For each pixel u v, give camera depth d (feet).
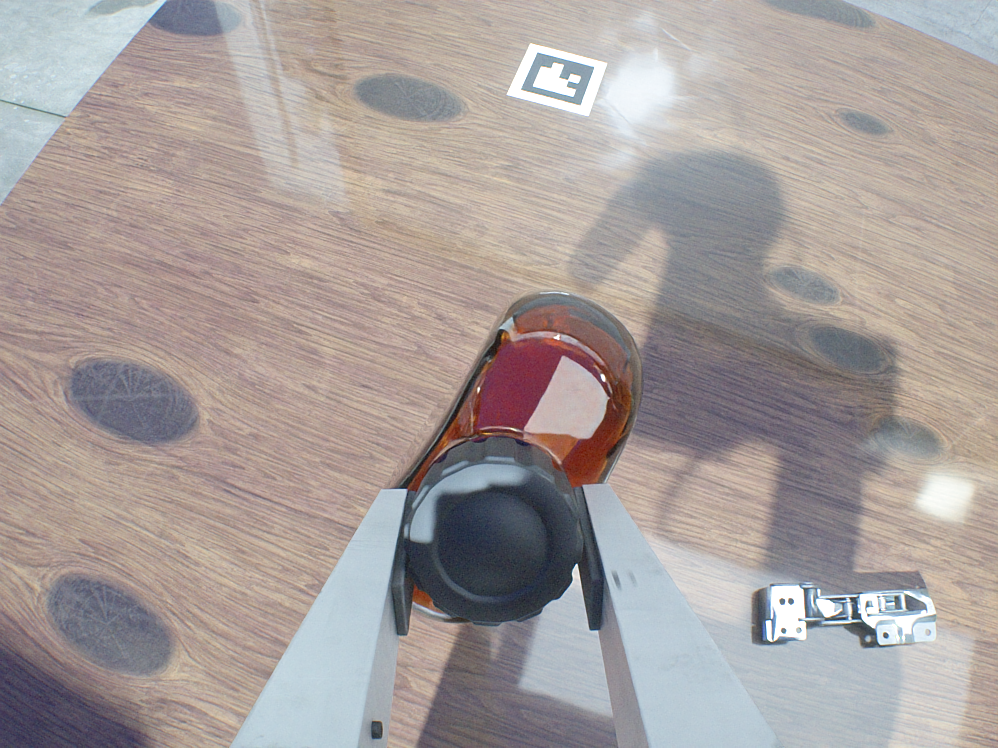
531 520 0.414
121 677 1.670
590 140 2.460
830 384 2.121
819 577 1.877
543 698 1.723
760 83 2.644
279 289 2.156
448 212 2.301
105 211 2.250
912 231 2.392
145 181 2.307
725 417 2.059
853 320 2.220
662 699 0.310
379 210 2.292
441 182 2.350
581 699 1.726
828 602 1.800
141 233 2.219
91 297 2.114
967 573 1.892
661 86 2.596
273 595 1.789
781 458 2.015
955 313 2.260
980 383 2.154
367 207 2.295
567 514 0.414
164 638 1.722
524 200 2.336
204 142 2.385
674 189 2.391
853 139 2.557
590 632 1.796
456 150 2.410
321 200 2.298
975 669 1.776
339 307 2.140
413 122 2.454
